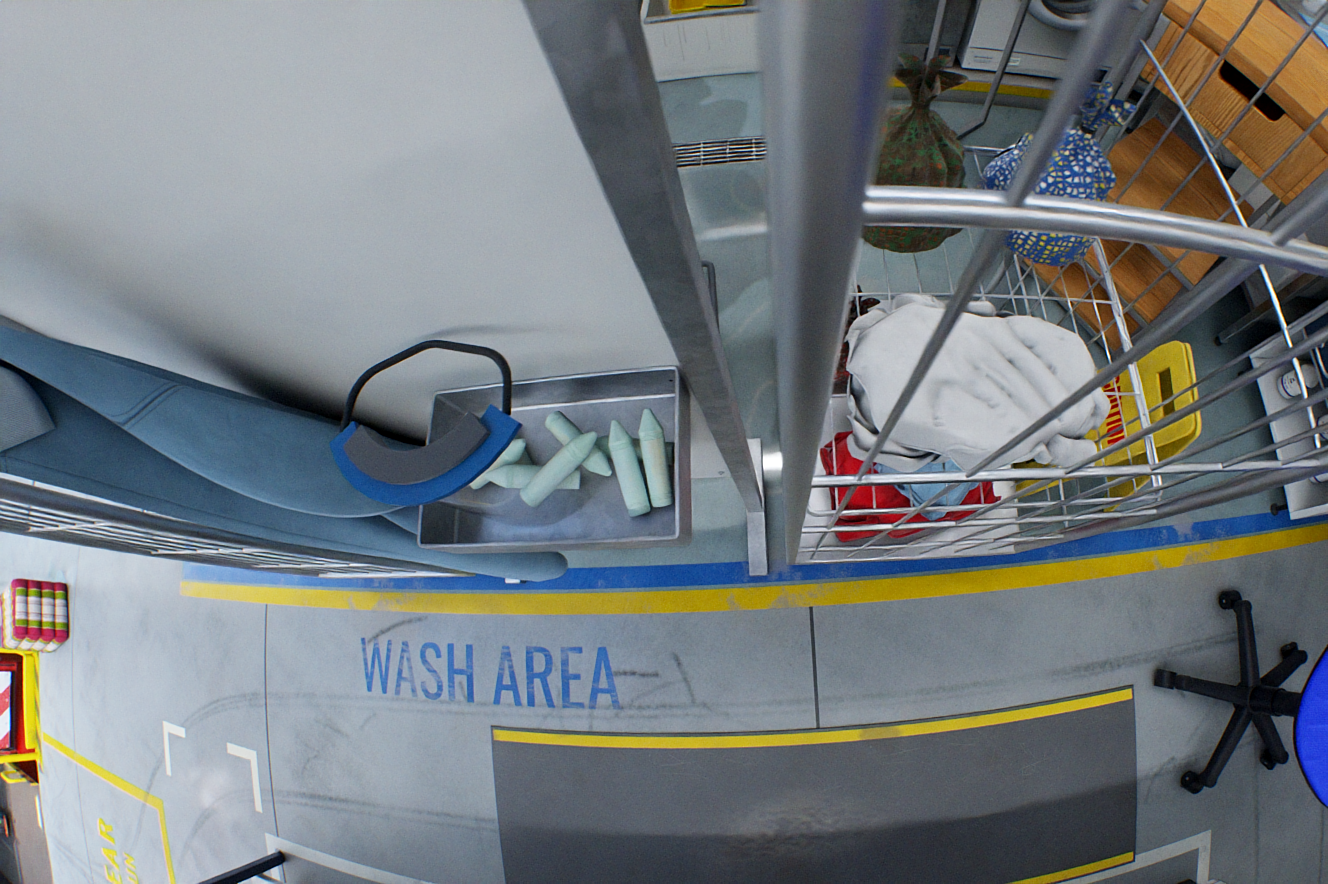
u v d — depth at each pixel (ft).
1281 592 4.315
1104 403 1.953
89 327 0.846
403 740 4.221
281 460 1.358
